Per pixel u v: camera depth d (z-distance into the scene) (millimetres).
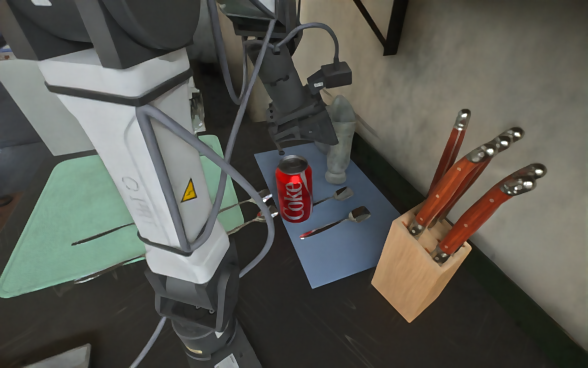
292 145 712
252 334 358
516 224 384
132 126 155
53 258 442
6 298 394
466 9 382
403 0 468
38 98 964
